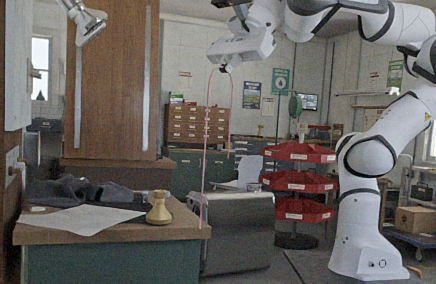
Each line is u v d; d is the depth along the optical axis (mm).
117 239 1145
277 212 4296
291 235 4654
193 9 6216
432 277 3839
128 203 1462
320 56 7533
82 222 1173
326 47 7556
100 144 2551
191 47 6728
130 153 2614
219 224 3384
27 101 1394
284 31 1194
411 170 5102
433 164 5246
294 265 1298
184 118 6490
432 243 4171
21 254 1519
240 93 7103
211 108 6628
